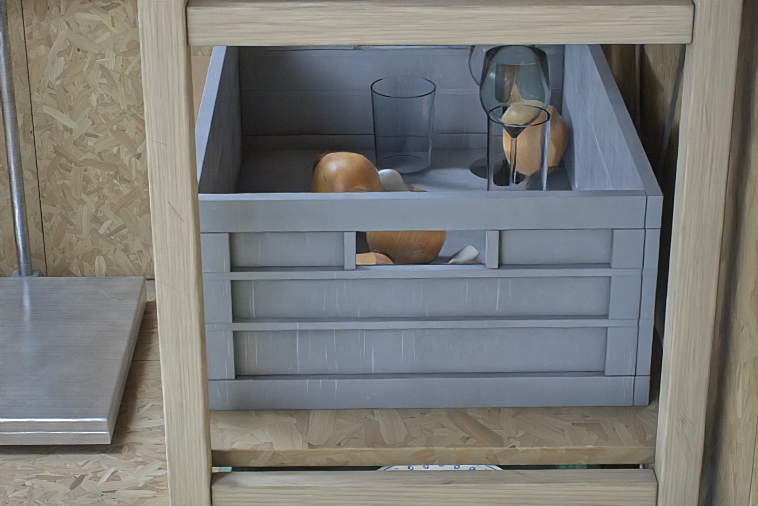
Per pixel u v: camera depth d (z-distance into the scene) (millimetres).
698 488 1435
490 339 1497
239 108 1988
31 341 3510
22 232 3785
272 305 1480
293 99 2013
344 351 1500
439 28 1271
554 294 1480
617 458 1462
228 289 1464
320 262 1463
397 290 1476
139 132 3795
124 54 3719
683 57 1523
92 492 3150
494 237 1448
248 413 1509
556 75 2007
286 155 2023
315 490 1439
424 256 1709
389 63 1997
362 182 1792
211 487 1438
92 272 3938
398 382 1504
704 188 1320
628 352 1496
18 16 3682
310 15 1266
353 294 1476
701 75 1282
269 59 1992
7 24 3597
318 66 1997
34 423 3232
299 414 1507
